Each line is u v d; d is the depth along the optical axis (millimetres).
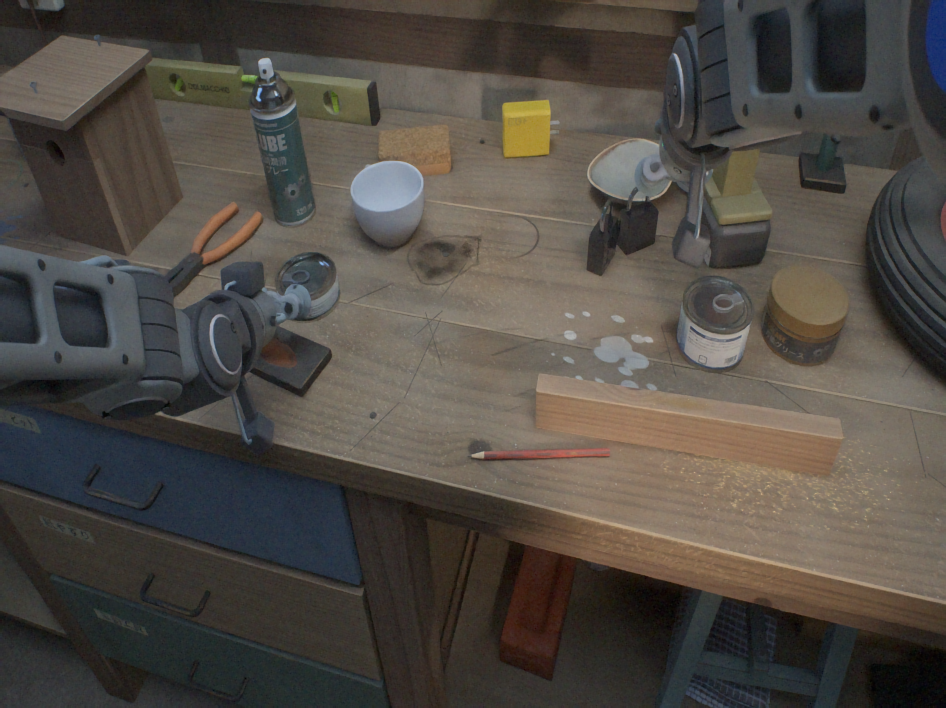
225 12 1169
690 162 580
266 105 888
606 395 706
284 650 1076
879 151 1003
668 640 1302
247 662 1144
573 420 726
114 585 1125
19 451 961
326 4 1114
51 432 905
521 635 1250
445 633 1349
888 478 686
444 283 898
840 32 308
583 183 1020
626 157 1023
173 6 1190
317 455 741
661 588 1361
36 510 1053
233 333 613
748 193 872
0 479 1029
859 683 1235
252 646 1106
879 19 264
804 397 755
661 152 644
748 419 679
